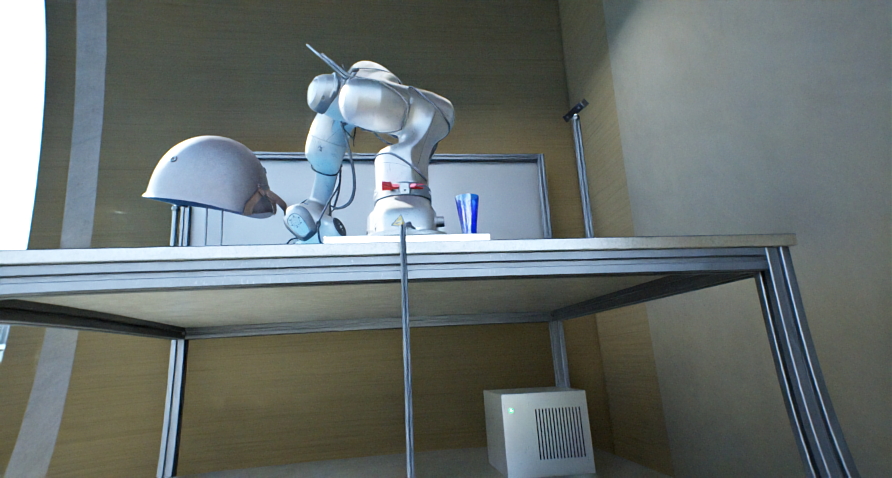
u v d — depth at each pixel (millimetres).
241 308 1511
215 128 2374
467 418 2184
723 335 1478
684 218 1643
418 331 2249
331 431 2114
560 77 2642
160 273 848
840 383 1134
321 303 1509
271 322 1993
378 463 1801
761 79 1315
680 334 1688
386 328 2076
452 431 2165
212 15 2509
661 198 1772
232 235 2140
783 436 1290
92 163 2275
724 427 1497
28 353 2075
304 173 2246
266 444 2077
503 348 2272
